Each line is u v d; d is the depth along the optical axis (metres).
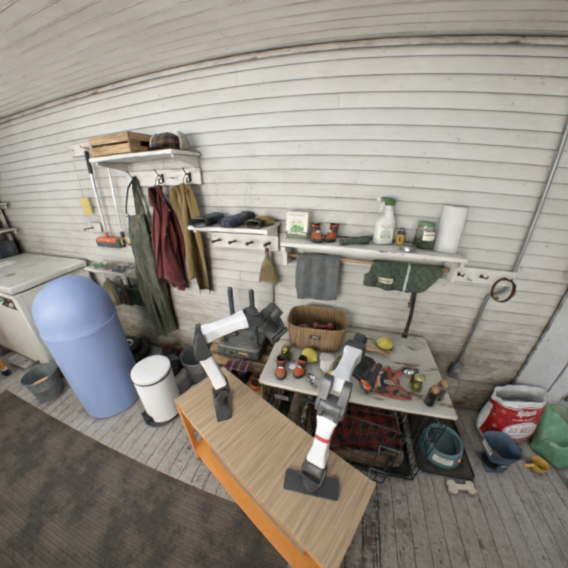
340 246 1.169
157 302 1.836
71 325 1.213
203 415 1.012
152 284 1.768
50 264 1.853
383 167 1.141
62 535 0.913
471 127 0.969
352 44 0.942
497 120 0.924
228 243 1.440
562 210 0.981
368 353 1.328
